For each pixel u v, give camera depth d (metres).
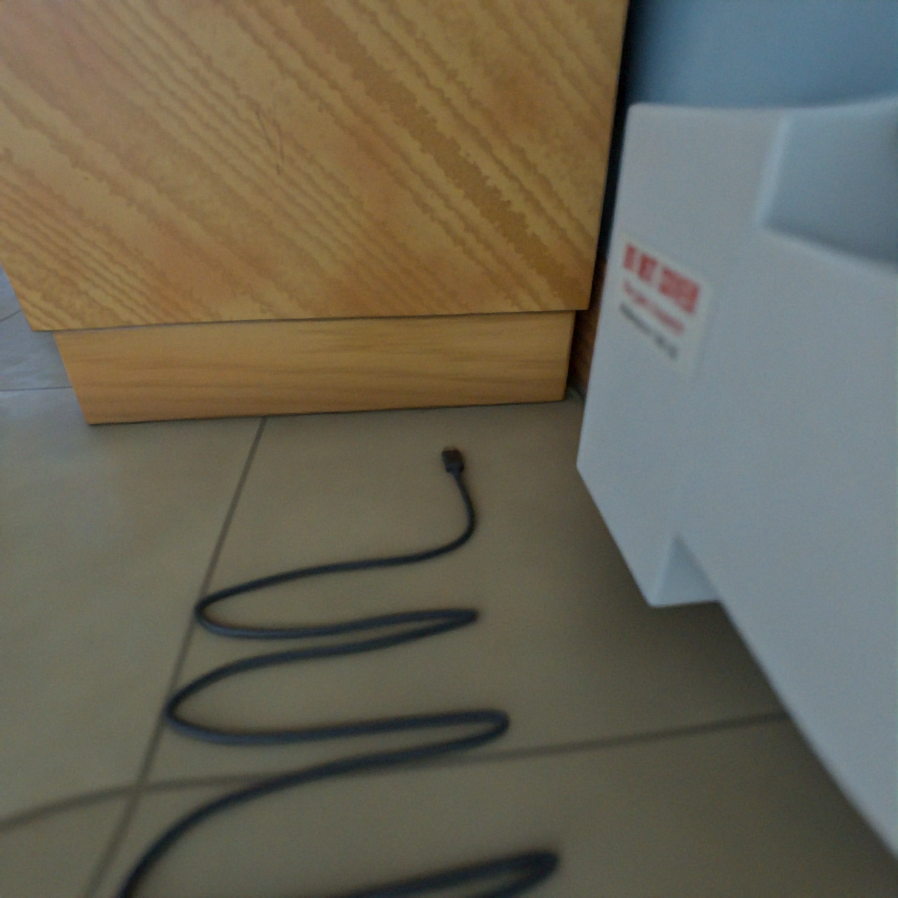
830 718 0.111
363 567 0.253
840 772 0.110
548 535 0.274
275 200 0.296
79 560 0.255
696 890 0.150
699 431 0.158
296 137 0.281
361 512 0.288
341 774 0.175
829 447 0.108
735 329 0.138
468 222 0.314
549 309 0.347
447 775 0.176
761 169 0.122
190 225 0.297
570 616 0.231
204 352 0.342
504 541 0.270
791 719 0.191
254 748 0.182
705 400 0.153
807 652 0.116
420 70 0.271
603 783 0.173
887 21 0.167
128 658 0.210
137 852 0.157
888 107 0.116
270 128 0.277
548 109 0.287
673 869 0.153
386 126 0.283
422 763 0.179
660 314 0.175
